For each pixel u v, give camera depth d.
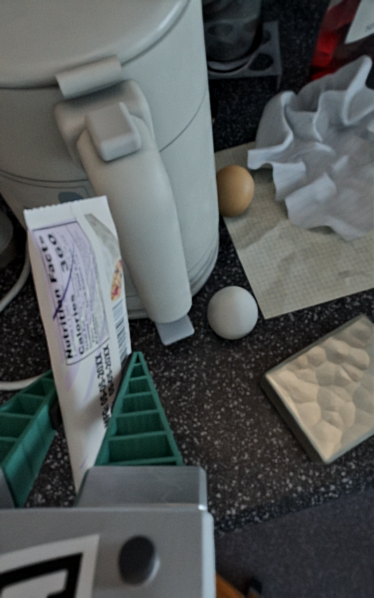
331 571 1.021
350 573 1.018
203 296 0.341
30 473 0.103
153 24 0.145
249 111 0.438
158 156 0.143
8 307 0.351
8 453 0.095
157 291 0.195
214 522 0.266
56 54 0.138
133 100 0.144
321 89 0.396
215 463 0.282
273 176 0.395
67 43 0.139
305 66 0.462
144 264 0.171
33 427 0.105
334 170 0.370
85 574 0.057
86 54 0.139
